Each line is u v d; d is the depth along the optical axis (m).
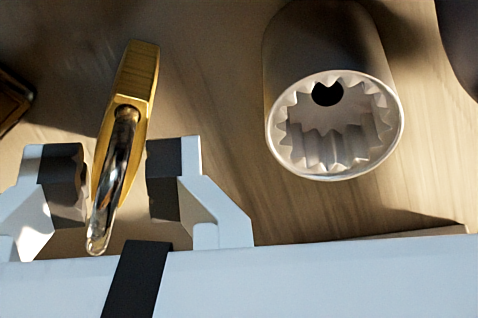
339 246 0.141
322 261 0.137
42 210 0.171
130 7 0.191
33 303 0.131
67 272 0.136
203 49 0.199
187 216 0.173
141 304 0.126
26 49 0.200
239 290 0.133
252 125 0.216
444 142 0.219
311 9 0.180
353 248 0.141
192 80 0.206
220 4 0.190
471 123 0.214
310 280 0.134
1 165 0.229
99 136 0.182
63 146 0.177
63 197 0.171
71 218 0.177
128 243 0.141
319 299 0.131
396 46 0.197
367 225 0.243
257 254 0.140
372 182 0.230
